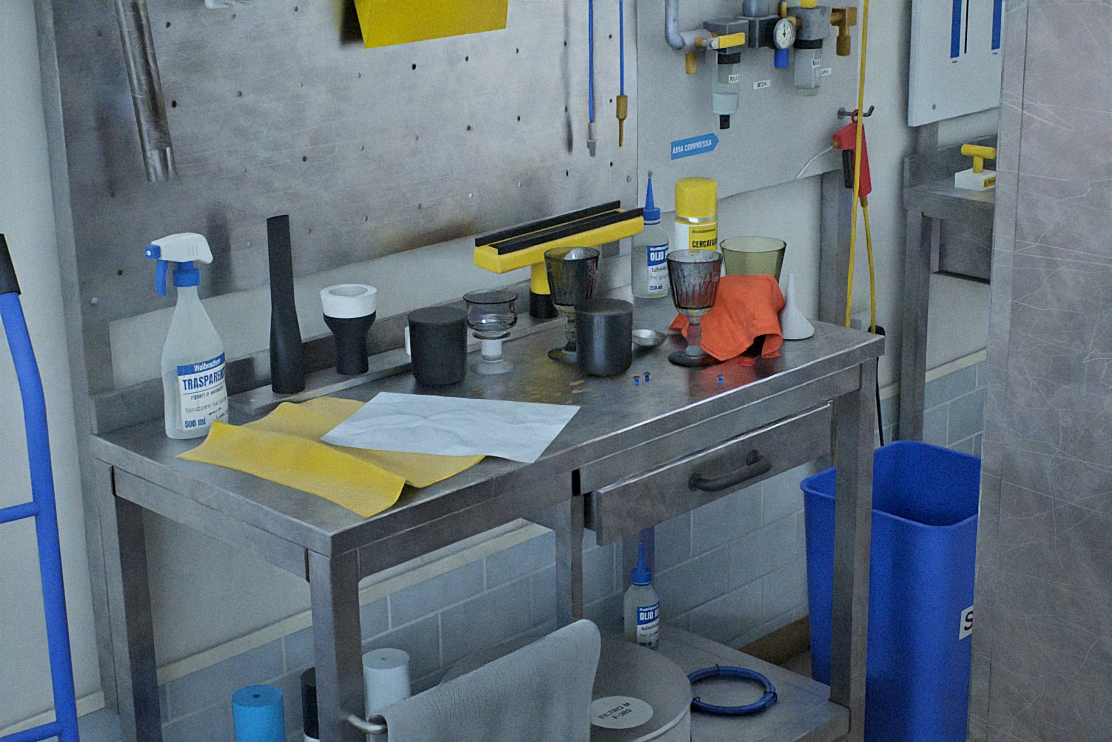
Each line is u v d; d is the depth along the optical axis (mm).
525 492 2329
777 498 3586
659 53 3047
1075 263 1268
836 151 3432
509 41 2812
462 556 3015
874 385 2817
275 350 2528
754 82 3229
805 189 3464
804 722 2908
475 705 2254
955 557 3066
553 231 2766
